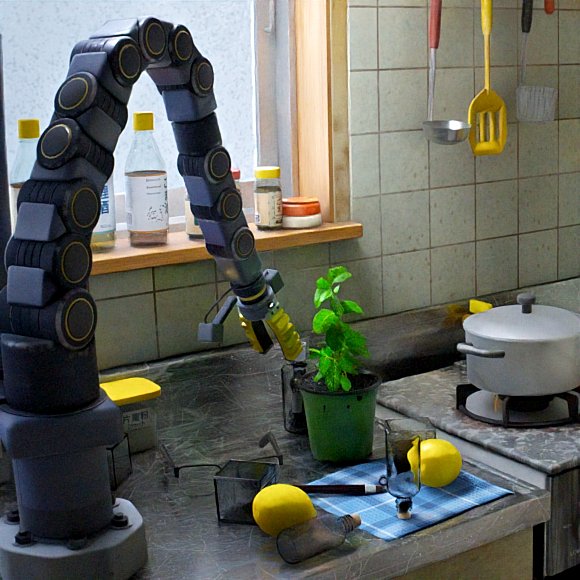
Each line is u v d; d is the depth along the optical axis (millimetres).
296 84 1780
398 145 1807
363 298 1793
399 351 1843
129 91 1156
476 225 1935
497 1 1913
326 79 1711
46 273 1045
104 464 1104
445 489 1345
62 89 1114
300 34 1757
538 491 1330
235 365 1619
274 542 1193
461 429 1543
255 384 1645
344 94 1735
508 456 1463
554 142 2038
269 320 1434
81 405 1076
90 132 1096
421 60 1819
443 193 1879
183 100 1285
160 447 1388
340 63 1724
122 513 1116
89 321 1076
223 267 1396
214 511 1270
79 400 1065
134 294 1529
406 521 1250
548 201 2044
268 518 1176
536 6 1974
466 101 1891
